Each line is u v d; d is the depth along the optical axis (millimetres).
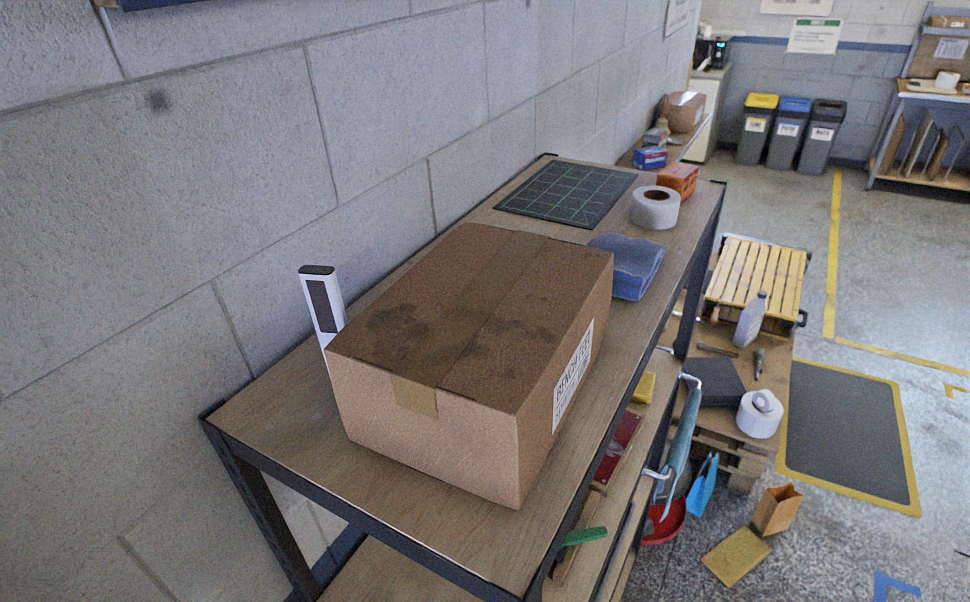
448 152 964
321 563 946
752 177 5188
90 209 473
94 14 437
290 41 612
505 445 458
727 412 2126
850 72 4908
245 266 640
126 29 461
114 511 568
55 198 447
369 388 506
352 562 989
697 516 2239
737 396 2121
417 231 944
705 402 2139
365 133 762
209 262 595
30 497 489
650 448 1194
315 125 678
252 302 663
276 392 657
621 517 1050
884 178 4739
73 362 496
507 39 1041
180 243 558
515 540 488
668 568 2060
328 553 960
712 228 1205
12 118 408
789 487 2101
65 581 541
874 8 4580
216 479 684
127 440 561
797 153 5491
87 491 536
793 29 4950
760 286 2851
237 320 650
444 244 668
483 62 987
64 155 445
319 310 581
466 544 486
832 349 3080
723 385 2171
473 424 461
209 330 618
